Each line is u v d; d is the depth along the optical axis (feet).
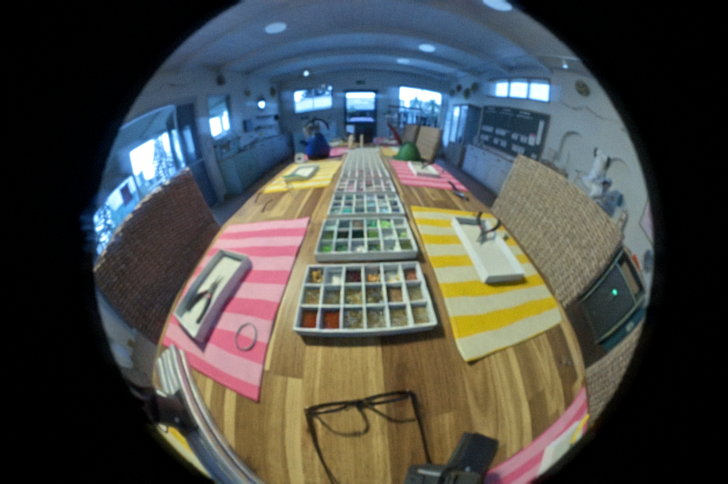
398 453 0.318
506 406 0.386
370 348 0.692
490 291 0.906
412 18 2.210
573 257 0.711
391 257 1.103
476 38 2.392
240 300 0.812
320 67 8.829
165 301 0.611
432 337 0.726
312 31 3.088
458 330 0.735
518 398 0.393
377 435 0.391
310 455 0.283
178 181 0.784
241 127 7.870
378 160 2.926
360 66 9.194
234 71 4.142
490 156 8.299
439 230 1.367
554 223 0.947
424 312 0.810
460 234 1.286
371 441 0.368
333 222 1.351
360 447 0.344
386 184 1.984
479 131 9.582
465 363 0.608
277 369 0.571
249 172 8.734
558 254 0.881
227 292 0.810
